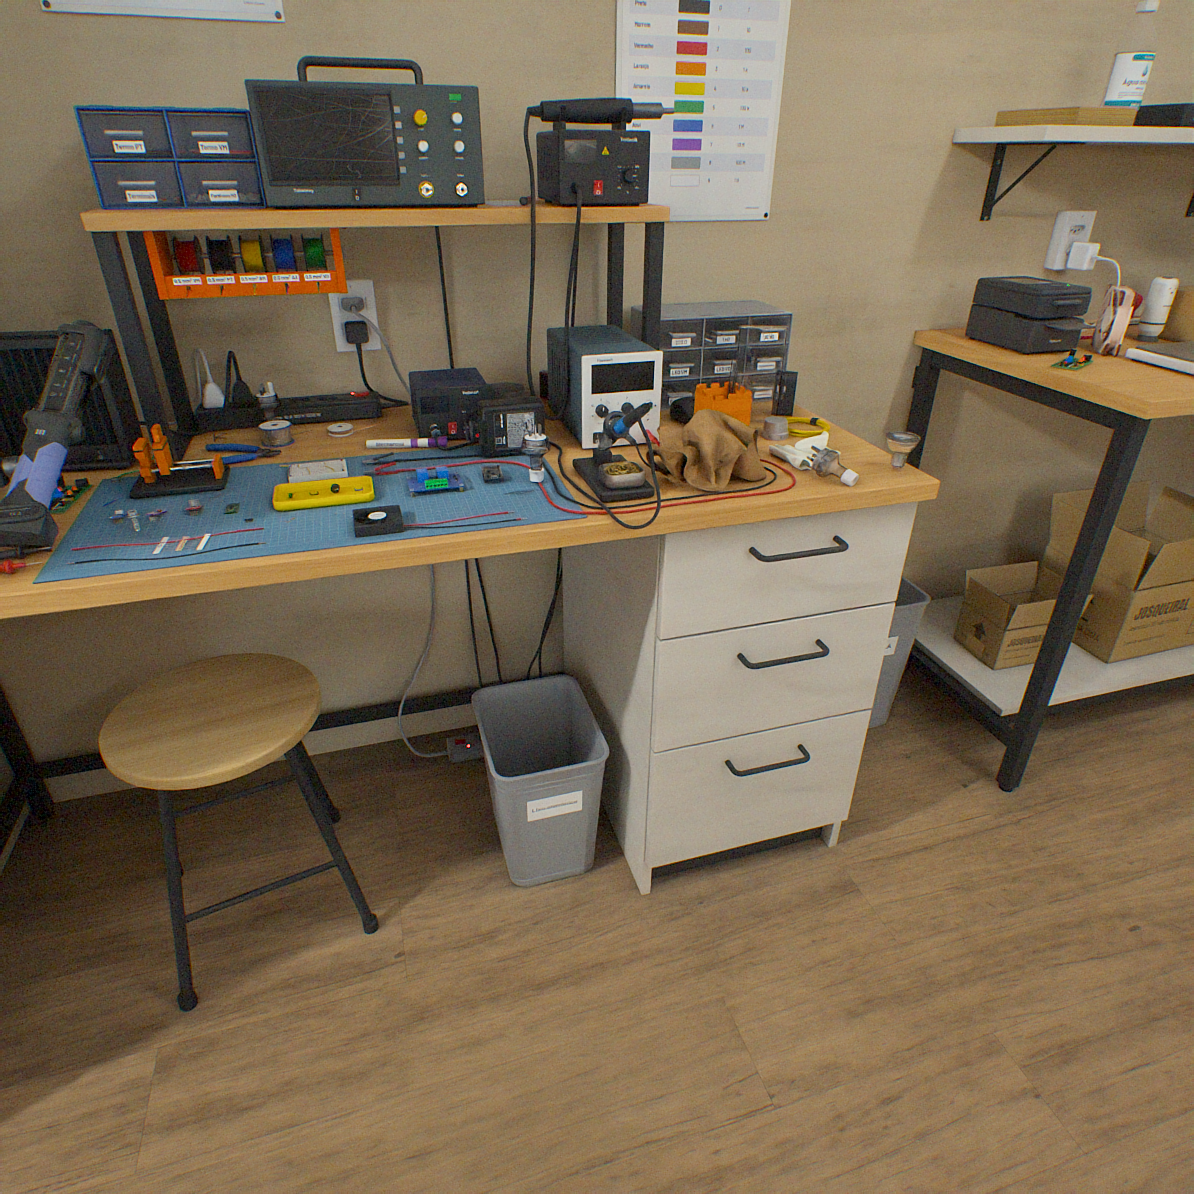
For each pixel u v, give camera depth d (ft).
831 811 4.877
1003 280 5.161
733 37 4.446
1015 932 4.595
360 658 5.642
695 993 4.248
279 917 4.653
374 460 3.888
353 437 4.303
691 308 4.849
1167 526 6.637
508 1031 4.057
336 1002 4.190
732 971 4.364
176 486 3.542
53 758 5.306
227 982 4.287
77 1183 3.448
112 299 3.457
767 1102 3.761
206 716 3.979
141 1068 3.882
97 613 4.933
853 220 5.185
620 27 4.260
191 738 3.829
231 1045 3.985
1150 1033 4.069
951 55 4.868
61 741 5.265
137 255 3.937
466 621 5.758
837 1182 3.470
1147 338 5.378
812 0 4.491
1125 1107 3.751
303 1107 3.728
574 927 4.606
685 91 4.504
